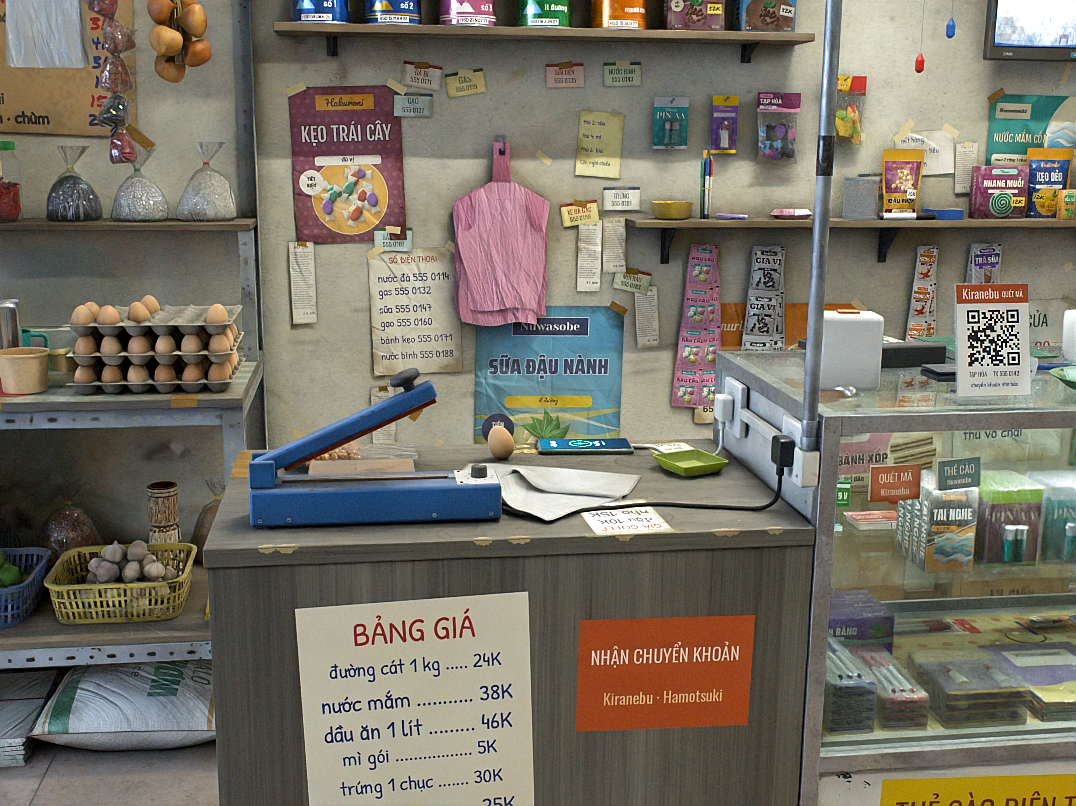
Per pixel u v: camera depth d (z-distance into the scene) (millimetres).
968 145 2994
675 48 2854
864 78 2907
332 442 1610
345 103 2779
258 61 2736
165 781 2452
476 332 2932
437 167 2838
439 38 2772
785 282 3011
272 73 2745
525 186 2875
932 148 2987
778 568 1642
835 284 3030
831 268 3019
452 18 2659
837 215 2993
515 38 2755
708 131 2906
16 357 2294
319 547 1545
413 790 1638
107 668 2632
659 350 3004
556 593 1606
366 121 2793
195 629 2445
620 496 1738
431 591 1582
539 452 1989
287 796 1616
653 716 1663
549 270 2925
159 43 2341
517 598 1600
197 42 2382
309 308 2862
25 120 2692
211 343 2336
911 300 3053
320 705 1594
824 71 1516
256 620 1559
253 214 2798
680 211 2834
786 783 1714
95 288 2792
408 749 1624
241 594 1549
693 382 3023
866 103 2943
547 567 1597
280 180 2797
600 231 2917
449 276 2894
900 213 2910
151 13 2341
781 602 1653
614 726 1658
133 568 2558
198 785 2438
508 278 2866
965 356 1648
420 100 2798
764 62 2889
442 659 1604
